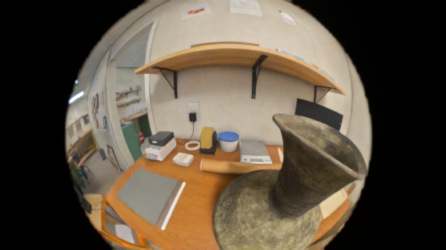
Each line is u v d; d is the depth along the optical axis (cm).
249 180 17.0
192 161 47.1
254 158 45.3
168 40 36.9
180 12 21.6
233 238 7.9
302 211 5.5
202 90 52.6
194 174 39.3
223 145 53.0
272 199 10.2
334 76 22.4
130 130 124.7
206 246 13.6
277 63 28.1
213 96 53.4
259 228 7.8
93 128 130.4
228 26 30.5
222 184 34.9
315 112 31.9
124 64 112.3
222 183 35.4
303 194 5.1
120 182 26.4
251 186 15.0
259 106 51.8
